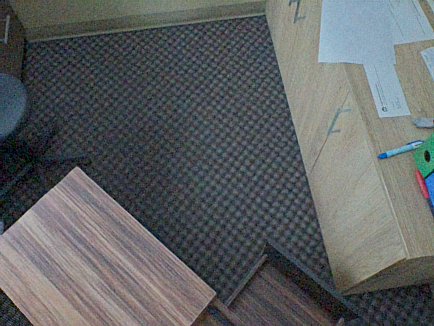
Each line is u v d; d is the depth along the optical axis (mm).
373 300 1709
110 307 1116
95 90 2201
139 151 2035
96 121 2115
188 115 2121
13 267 1168
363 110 1178
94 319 1103
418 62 1250
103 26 2337
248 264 1783
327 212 1643
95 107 2153
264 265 1577
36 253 1184
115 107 2151
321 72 1496
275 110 2125
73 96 2186
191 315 1103
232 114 2119
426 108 1177
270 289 1538
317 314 1496
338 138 1409
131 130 2088
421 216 1038
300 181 1949
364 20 1325
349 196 1376
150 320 1100
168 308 1112
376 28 1310
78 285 1143
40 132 2093
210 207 1900
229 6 2334
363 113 1174
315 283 1354
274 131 2071
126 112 2136
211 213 1888
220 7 2331
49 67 2274
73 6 2187
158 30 2378
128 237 1200
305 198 1911
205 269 1777
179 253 1810
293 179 1954
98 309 1114
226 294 1730
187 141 2055
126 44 2336
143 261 1169
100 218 1227
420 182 1062
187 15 2351
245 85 2197
